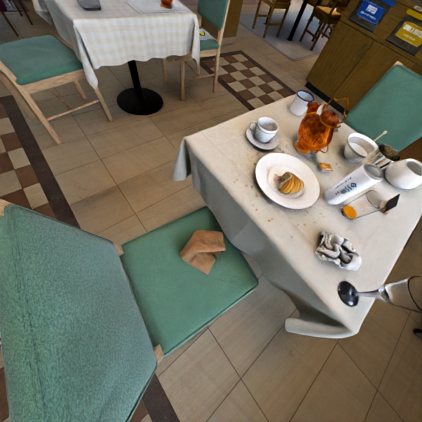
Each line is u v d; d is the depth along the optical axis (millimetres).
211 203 719
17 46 1107
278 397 916
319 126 593
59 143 1387
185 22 1176
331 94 2318
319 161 702
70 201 1199
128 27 1022
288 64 2831
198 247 666
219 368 928
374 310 1217
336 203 583
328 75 2241
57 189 1221
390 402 990
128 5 1066
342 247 525
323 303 462
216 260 711
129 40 1071
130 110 1695
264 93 2290
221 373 920
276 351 1007
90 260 400
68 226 395
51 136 1413
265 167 615
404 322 1214
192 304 627
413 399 1015
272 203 565
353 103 2187
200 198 1388
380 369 1057
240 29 3165
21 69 1026
